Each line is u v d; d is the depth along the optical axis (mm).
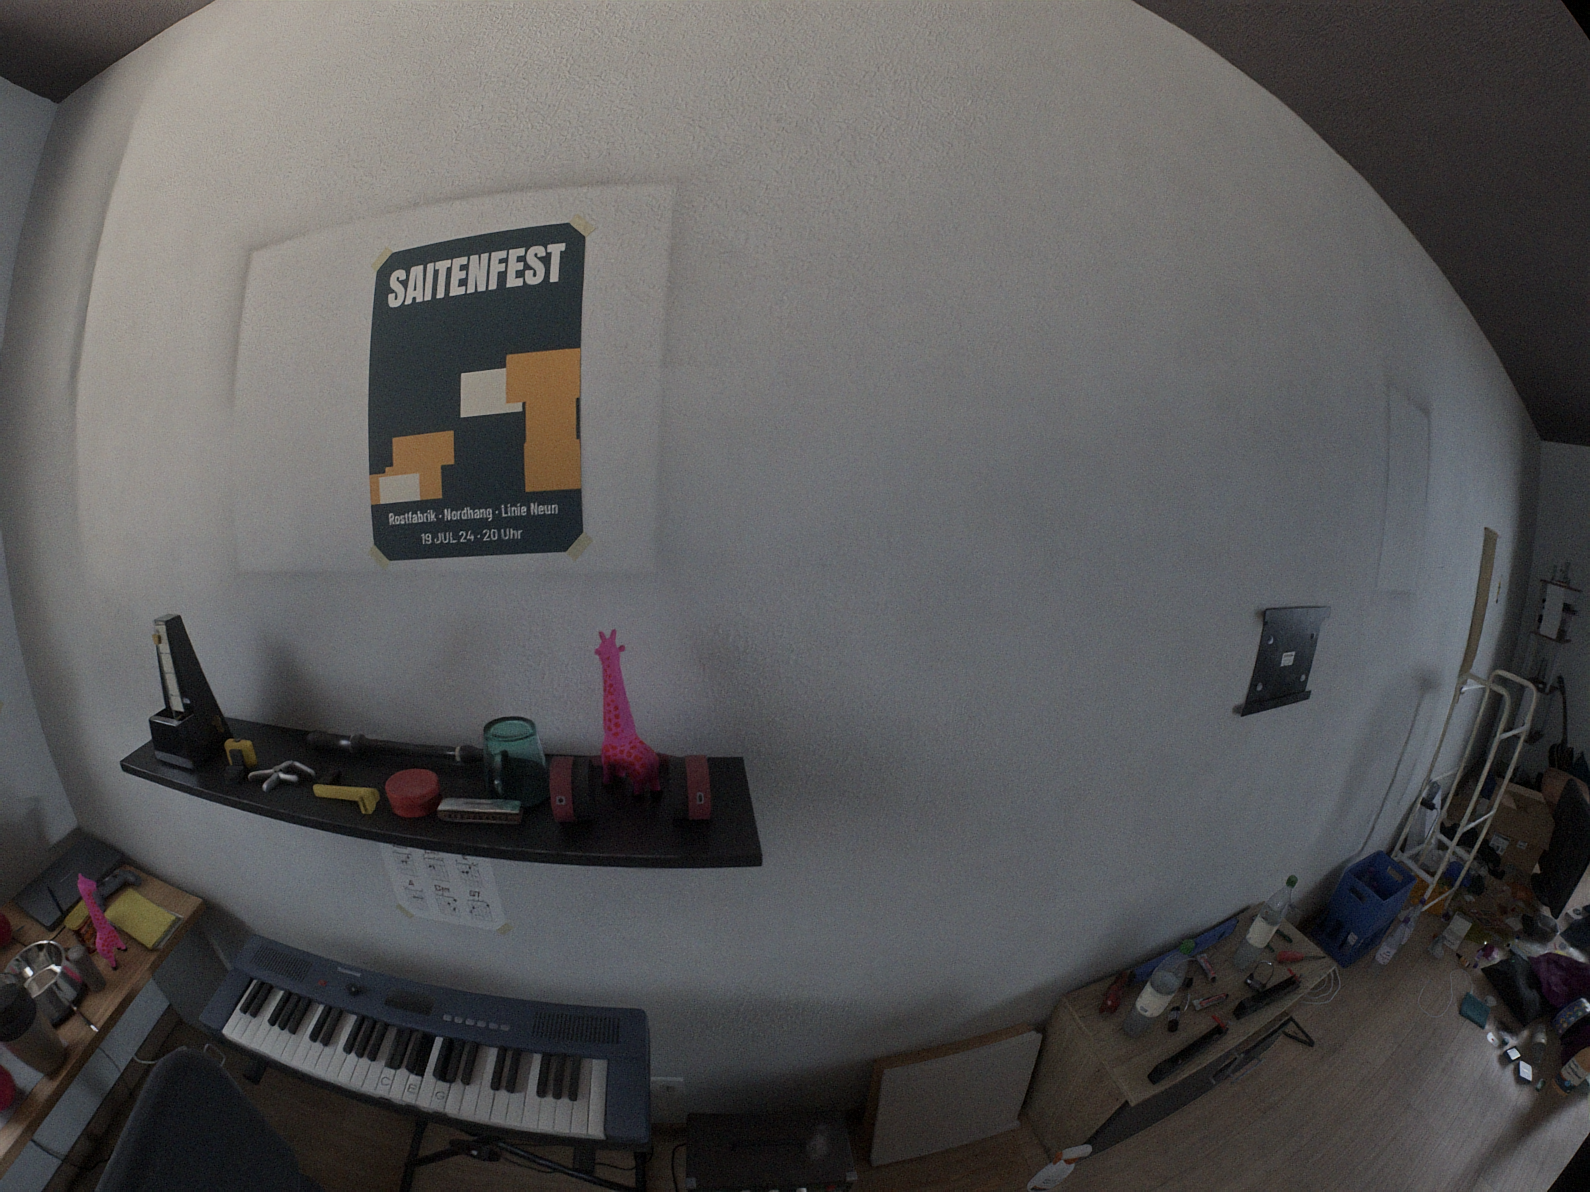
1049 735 848
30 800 454
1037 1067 1027
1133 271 701
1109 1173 722
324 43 421
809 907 858
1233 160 669
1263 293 739
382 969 795
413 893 763
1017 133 631
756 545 719
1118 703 859
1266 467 814
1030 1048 1001
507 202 575
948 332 691
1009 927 948
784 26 554
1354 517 896
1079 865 938
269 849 711
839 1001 932
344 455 614
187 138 396
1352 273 761
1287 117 650
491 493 658
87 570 535
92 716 585
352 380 594
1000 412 723
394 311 583
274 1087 708
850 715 787
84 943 349
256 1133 270
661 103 569
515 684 714
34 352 386
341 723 688
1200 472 791
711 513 703
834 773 804
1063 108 625
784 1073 981
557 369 638
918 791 832
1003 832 880
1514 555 1363
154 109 338
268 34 374
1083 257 688
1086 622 812
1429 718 1277
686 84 566
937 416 713
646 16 523
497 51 503
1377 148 560
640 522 693
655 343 649
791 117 597
